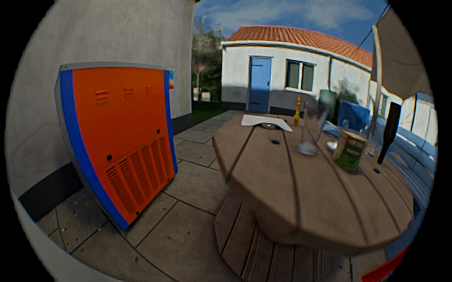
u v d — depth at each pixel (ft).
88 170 0.939
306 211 0.421
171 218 2.059
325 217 0.365
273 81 11.681
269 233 1.585
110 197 1.248
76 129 0.763
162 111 2.299
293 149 1.008
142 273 0.923
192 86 23.400
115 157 1.374
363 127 4.179
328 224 0.328
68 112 0.628
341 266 0.701
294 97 11.411
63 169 1.494
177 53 4.980
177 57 5.075
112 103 1.215
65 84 0.504
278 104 12.395
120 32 2.160
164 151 2.545
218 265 1.291
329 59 7.898
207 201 2.570
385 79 3.077
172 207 2.326
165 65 4.579
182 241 1.641
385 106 6.047
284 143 1.128
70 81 0.555
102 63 0.879
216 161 4.135
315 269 0.858
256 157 0.876
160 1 2.701
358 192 0.430
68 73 0.495
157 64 4.167
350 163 0.630
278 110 12.608
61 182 1.377
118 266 0.853
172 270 1.119
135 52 3.051
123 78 1.279
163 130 2.427
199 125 8.035
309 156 0.887
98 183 1.075
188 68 6.088
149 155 2.127
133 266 0.975
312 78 10.198
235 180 0.673
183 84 6.078
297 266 1.022
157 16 3.056
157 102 2.108
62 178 1.429
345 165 0.666
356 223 0.267
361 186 0.465
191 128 7.404
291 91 11.283
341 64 7.604
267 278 0.970
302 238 0.359
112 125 1.279
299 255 1.191
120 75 1.214
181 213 2.207
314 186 0.562
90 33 1.273
